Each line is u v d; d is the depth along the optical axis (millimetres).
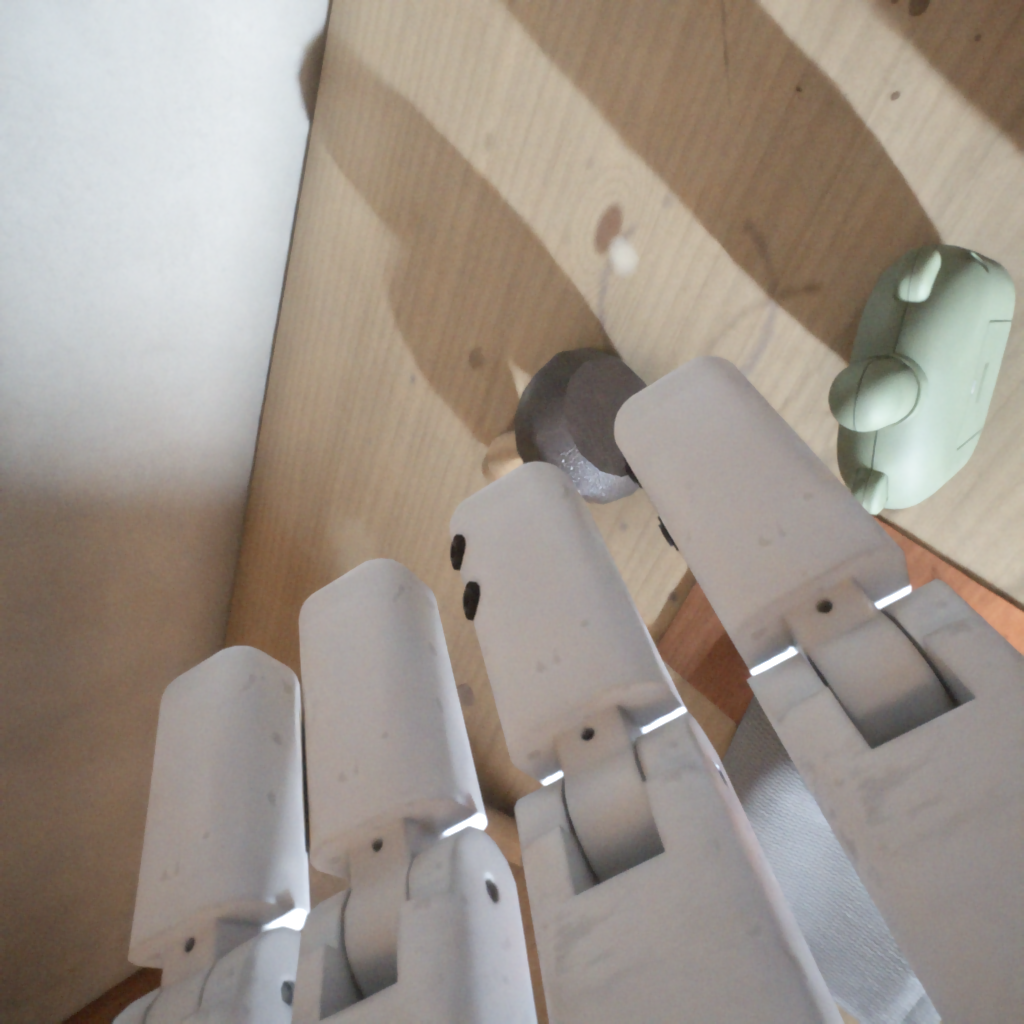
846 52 251
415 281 412
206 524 579
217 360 497
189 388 494
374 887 55
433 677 67
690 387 66
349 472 492
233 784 67
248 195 444
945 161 240
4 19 322
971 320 169
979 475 252
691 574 336
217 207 434
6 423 421
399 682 64
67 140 362
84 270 402
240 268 469
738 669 328
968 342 170
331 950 51
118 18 348
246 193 442
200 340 479
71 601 528
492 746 456
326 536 526
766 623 52
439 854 54
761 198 280
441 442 427
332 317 468
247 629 640
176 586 596
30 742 582
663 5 289
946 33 233
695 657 342
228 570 630
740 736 328
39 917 734
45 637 531
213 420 524
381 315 437
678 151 297
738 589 53
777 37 264
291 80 422
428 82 375
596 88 315
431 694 65
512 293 369
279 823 68
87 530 502
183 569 590
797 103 265
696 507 58
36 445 441
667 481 62
